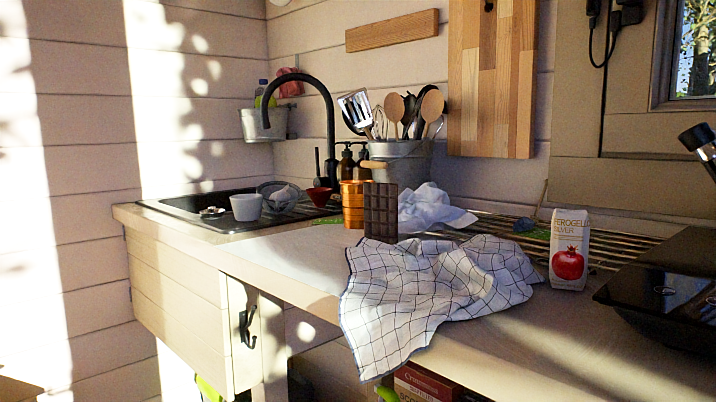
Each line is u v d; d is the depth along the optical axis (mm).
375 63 1303
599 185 884
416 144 1060
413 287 612
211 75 1565
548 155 969
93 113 1340
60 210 1311
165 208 1266
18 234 1251
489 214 1059
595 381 398
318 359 1709
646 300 433
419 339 489
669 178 797
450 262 618
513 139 993
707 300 419
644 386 390
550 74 944
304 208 1251
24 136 1236
